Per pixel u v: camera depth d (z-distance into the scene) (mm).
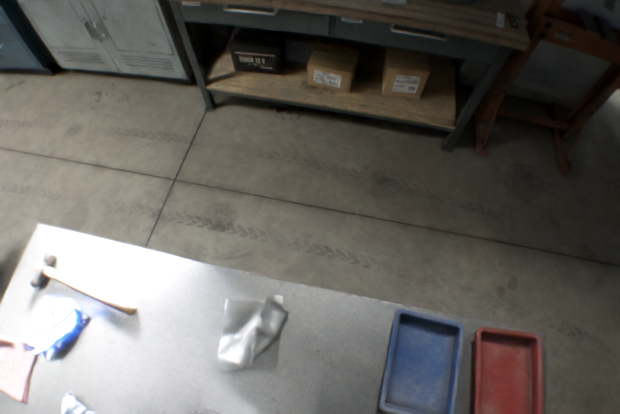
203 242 1890
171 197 2016
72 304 892
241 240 1895
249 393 802
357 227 1928
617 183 2066
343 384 811
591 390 1518
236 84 2120
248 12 1523
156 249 1872
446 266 1826
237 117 2286
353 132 2227
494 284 1779
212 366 829
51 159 2152
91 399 786
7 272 1802
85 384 801
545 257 1843
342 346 850
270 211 1974
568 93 2252
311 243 1886
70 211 1978
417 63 1896
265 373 823
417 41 1518
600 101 1789
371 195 2019
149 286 917
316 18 1526
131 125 2266
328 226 1931
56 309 770
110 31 2009
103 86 2444
